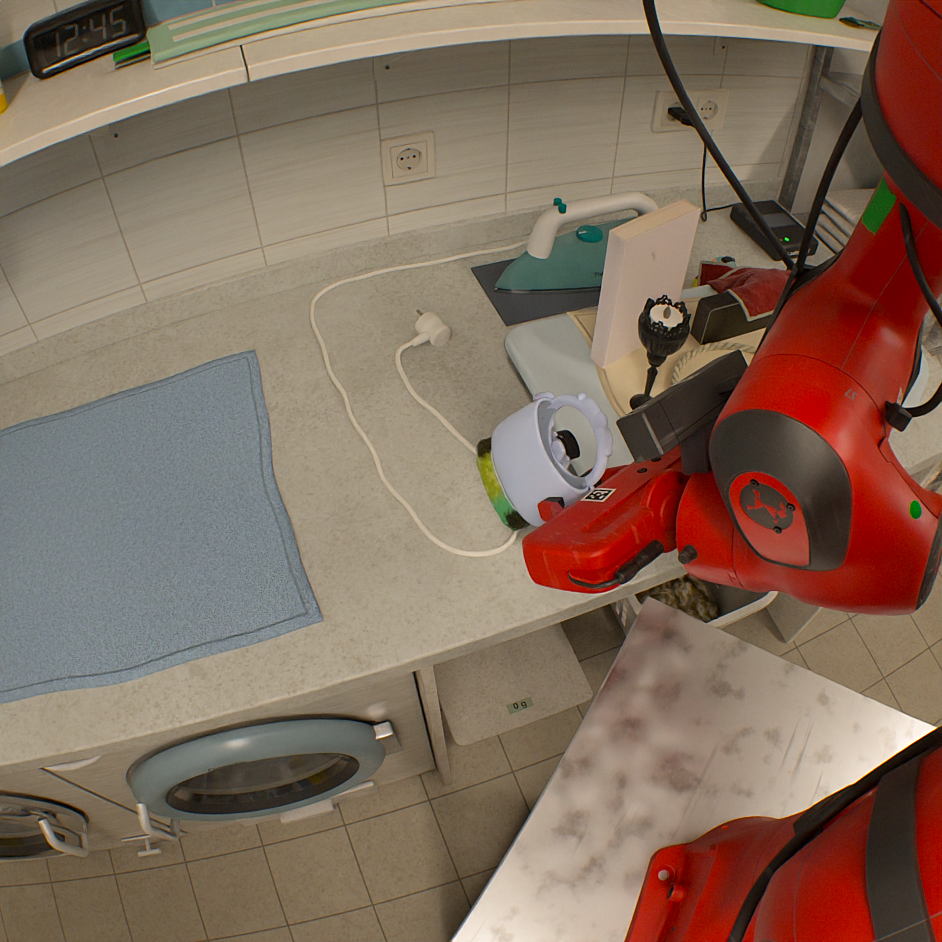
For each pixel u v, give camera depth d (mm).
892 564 333
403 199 1029
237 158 871
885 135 178
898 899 133
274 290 1058
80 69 591
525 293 1042
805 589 388
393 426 897
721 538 427
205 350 990
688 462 462
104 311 971
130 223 878
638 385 814
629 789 508
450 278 1078
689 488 455
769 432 324
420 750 1301
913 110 158
